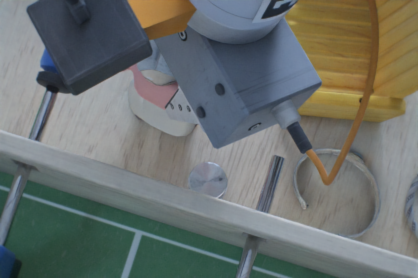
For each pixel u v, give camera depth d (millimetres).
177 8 478
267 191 583
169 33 492
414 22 634
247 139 685
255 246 577
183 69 523
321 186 679
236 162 682
